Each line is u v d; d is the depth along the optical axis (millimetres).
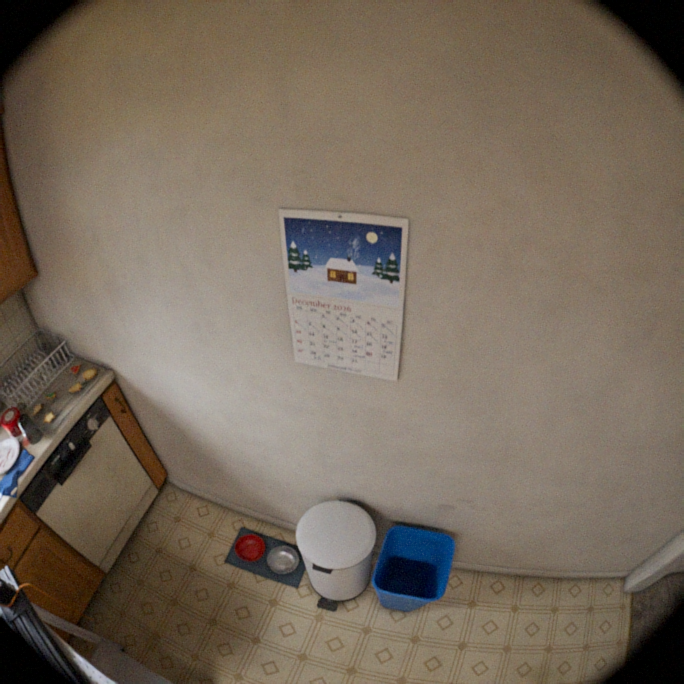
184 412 1471
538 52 450
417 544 1446
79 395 1343
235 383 1235
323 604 1490
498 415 972
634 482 956
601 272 655
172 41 605
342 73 593
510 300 771
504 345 842
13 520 936
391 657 1285
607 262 637
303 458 1380
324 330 975
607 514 1090
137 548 1701
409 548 1481
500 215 672
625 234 587
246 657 1282
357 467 1309
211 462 1669
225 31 576
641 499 991
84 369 1498
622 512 1061
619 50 373
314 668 1252
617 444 892
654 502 980
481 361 889
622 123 463
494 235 701
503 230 688
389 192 720
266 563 1698
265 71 623
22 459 1070
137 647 1231
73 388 1363
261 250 896
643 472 918
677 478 880
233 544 1772
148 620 1370
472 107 564
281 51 588
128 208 936
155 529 1812
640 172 501
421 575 1586
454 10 451
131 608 1406
